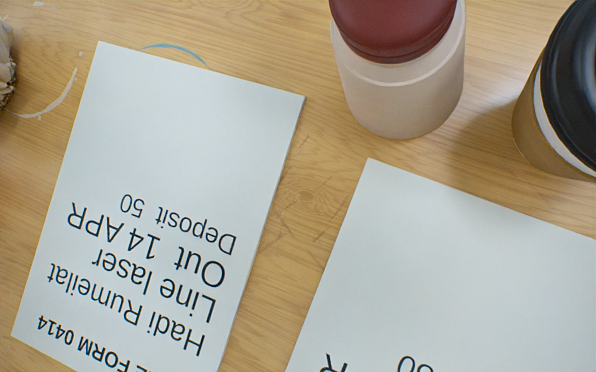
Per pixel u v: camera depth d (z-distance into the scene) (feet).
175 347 0.821
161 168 0.846
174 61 0.848
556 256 0.652
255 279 0.793
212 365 0.799
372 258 0.727
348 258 0.738
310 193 0.771
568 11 0.388
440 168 0.712
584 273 0.641
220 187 0.809
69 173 0.907
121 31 0.897
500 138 0.689
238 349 0.796
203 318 0.808
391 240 0.720
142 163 0.858
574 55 0.356
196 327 0.811
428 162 0.718
